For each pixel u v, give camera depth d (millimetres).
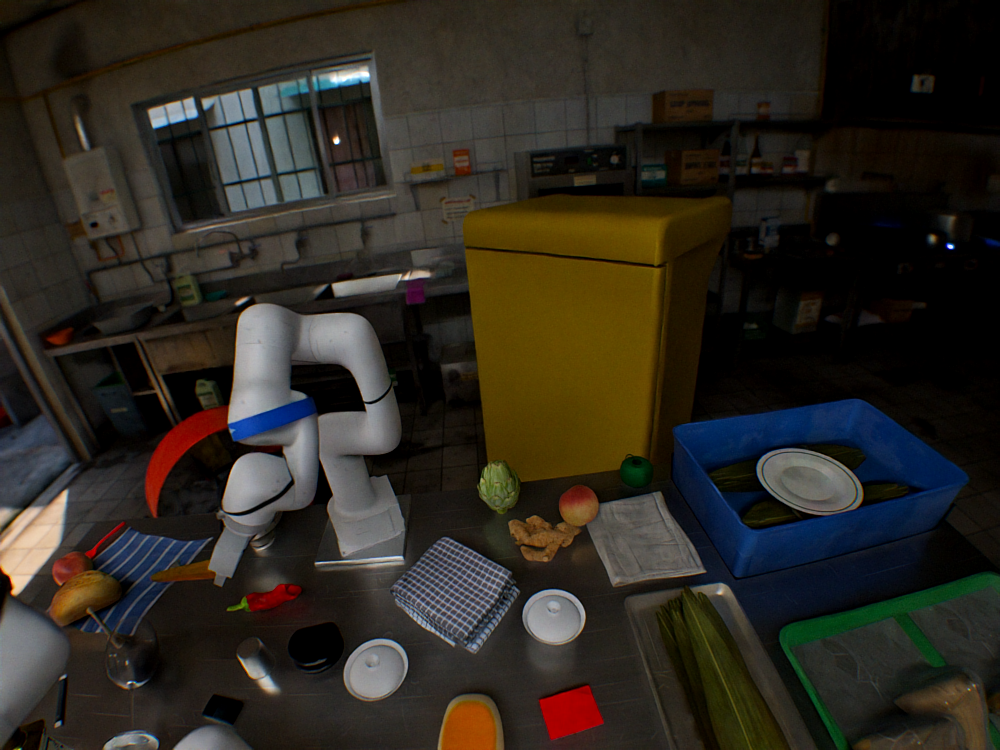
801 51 2511
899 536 741
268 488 574
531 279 1596
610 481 1017
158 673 682
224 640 740
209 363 2680
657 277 1272
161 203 2796
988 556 1459
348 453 813
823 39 2469
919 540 738
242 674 681
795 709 526
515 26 2437
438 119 2672
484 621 696
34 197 2508
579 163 2350
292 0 2285
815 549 722
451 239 3036
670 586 757
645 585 766
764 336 2944
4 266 2293
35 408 3681
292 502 610
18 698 271
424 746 572
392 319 2621
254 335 595
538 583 799
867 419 931
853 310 3081
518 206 1704
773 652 621
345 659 699
